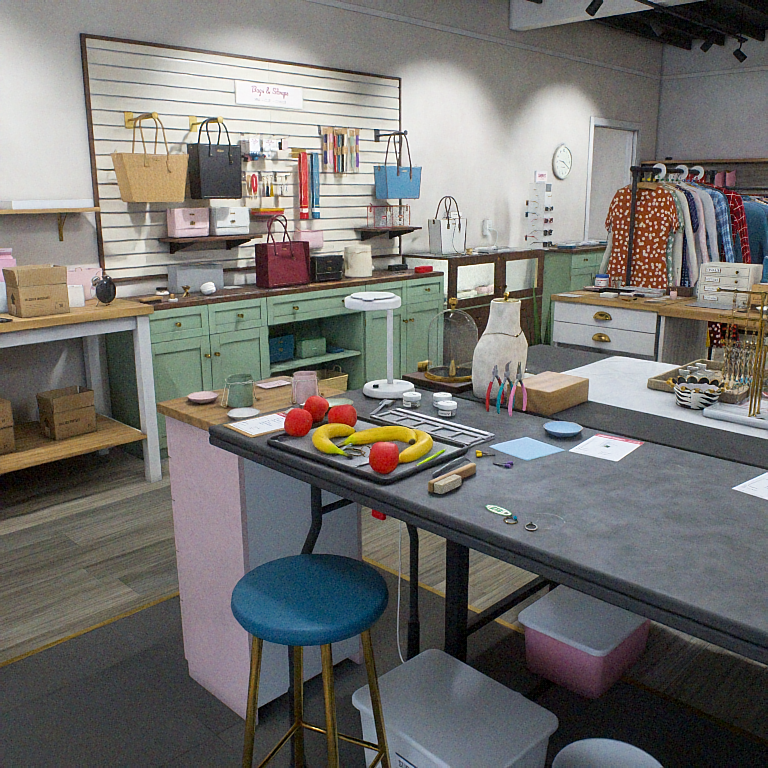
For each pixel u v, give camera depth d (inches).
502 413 73.03
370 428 68.02
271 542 79.49
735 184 311.99
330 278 195.37
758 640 36.65
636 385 83.41
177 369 162.37
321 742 79.76
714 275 142.70
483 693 74.33
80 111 155.33
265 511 78.20
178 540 86.49
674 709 84.40
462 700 73.32
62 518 135.31
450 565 88.23
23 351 155.44
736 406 72.29
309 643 54.83
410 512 52.68
